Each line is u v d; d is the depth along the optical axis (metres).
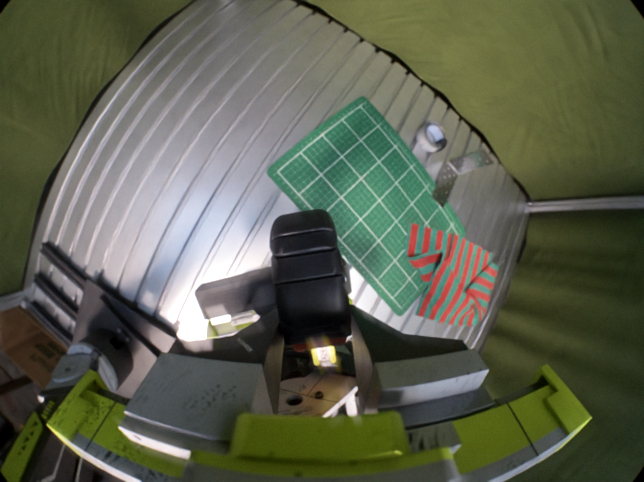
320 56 0.394
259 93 0.372
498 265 0.520
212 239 0.356
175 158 0.334
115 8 0.172
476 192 0.484
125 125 0.304
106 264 0.318
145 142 0.326
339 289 0.094
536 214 0.541
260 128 0.377
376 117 0.411
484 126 0.463
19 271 0.233
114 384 0.222
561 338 0.331
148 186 0.325
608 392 0.169
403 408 0.061
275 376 0.089
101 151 0.295
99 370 0.212
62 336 0.263
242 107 0.355
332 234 0.104
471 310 0.472
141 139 0.315
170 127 0.327
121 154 0.307
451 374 0.061
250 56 0.351
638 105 0.114
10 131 0.127
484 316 0.511
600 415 0.162
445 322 0.473
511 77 0.293
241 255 0.380
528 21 0.176
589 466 0.112
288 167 0.377
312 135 0.384
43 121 0.184
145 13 0.241
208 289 0.198
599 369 0.214
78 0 0.101
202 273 0.365
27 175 0.205
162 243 0.346
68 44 0.145
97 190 0.304
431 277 0.447
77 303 0.291
